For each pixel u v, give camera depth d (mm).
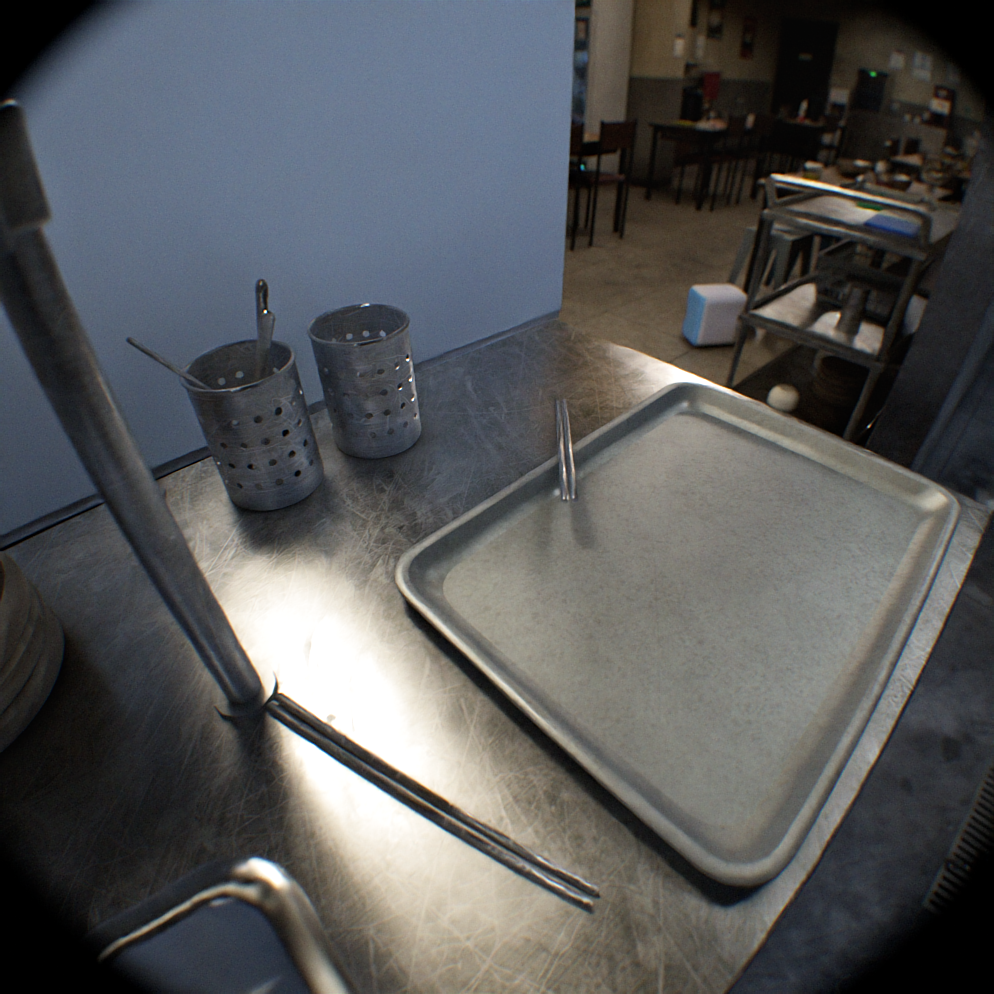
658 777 309
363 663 377
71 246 551
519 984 233
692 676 360
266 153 642
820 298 1774
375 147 729
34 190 149
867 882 900
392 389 523
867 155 7220
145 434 710
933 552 415
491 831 286
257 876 190
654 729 332
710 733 329
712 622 394
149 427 709
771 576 426
